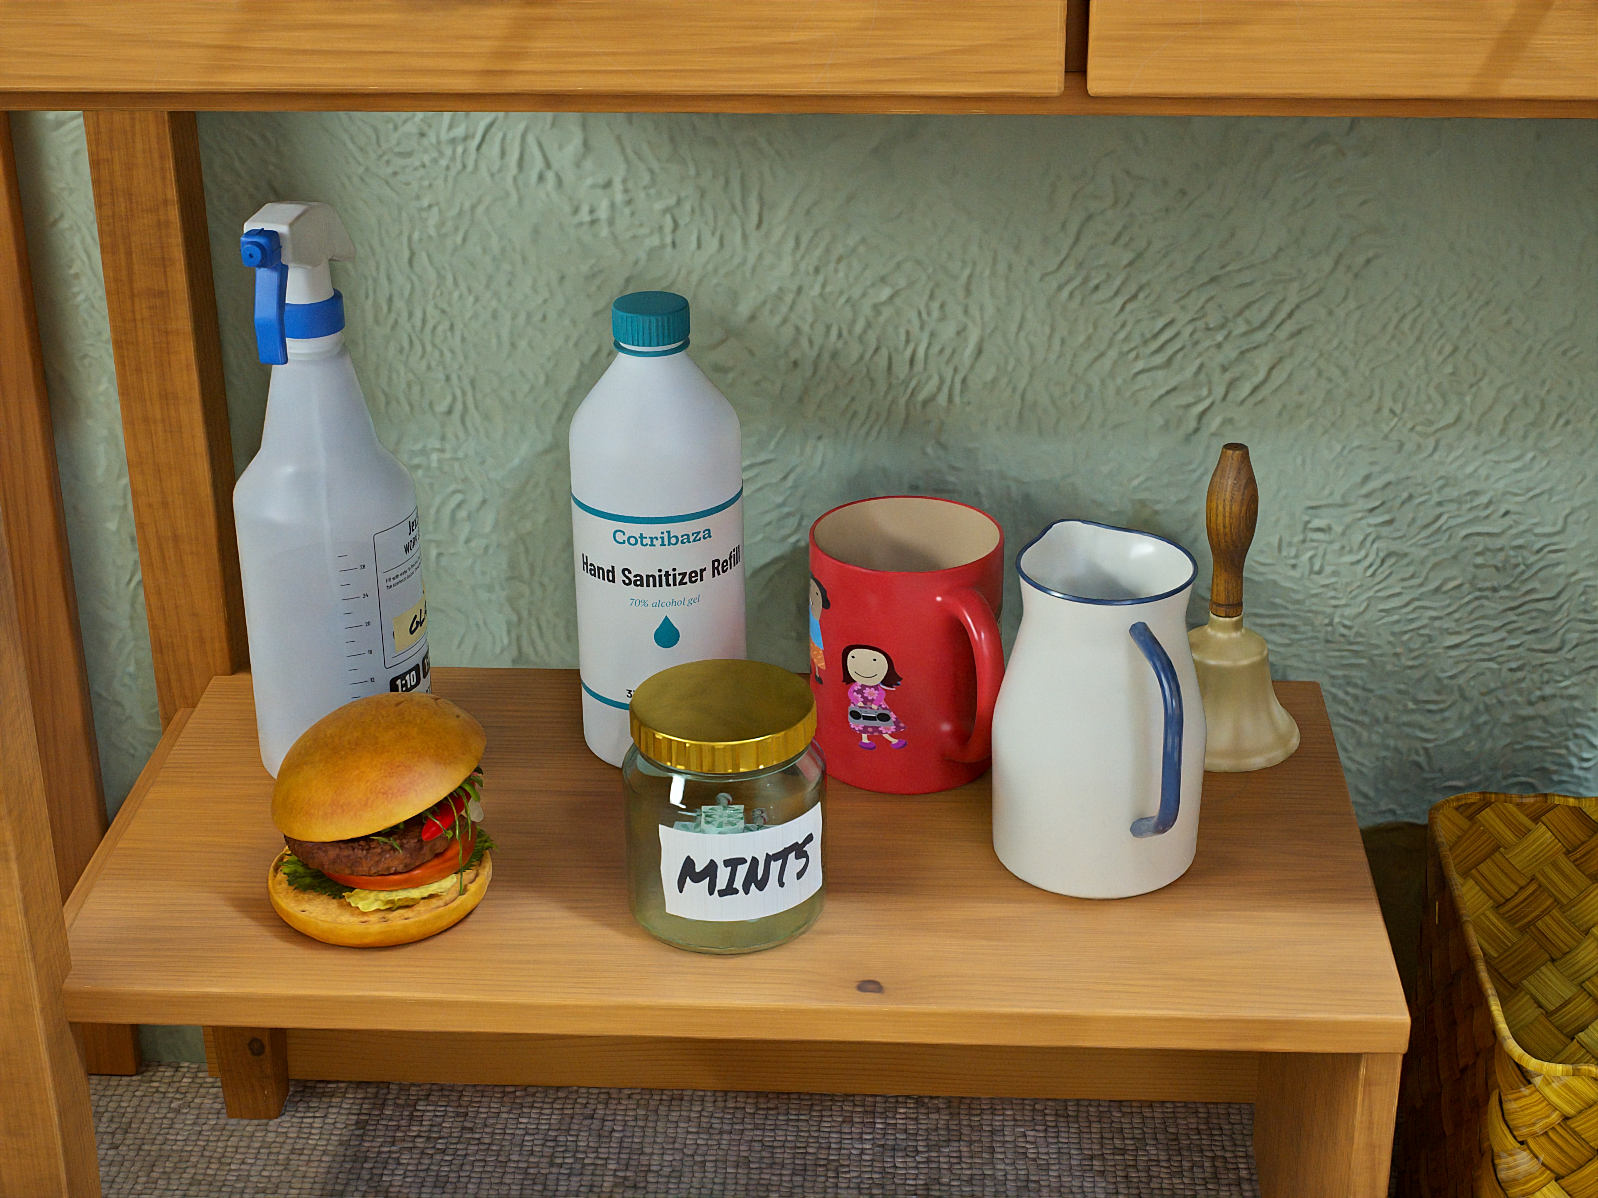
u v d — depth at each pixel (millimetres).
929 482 1411
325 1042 1572
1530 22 883
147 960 1160
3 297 1375
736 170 1342
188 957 1162
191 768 1320
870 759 1281
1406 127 1314
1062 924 1181
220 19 906
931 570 1330
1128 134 1323
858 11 893
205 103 942
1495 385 1370
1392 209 1332
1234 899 1198
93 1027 1573
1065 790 1171
